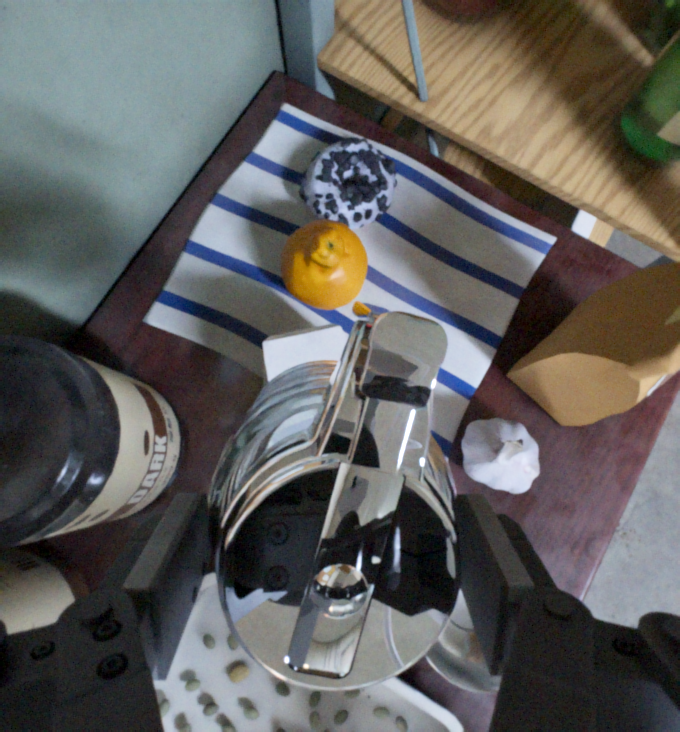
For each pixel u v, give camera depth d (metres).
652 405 0.420
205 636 0.363
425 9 0.469
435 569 0.107
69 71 0.285
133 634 0.082
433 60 0.458
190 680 0.357
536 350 0.395
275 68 0.482
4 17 0.238
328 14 0.433
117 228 0.396
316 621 0.105
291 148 0.456
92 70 0.298
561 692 0.068
